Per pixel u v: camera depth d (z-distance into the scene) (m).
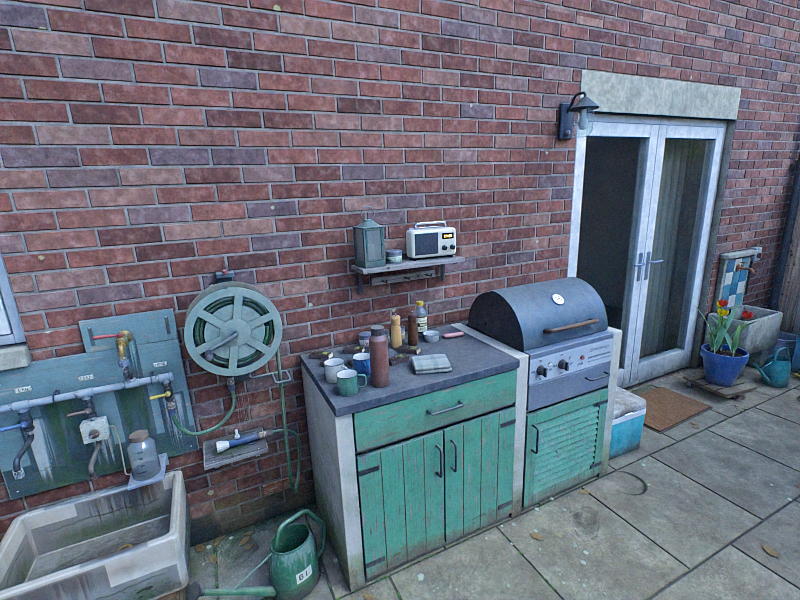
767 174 3.571
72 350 1.653
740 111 3.210
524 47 2.255
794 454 2.548
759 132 3.383
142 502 1.821
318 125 1.873
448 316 2.422
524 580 1.805
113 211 1.612
